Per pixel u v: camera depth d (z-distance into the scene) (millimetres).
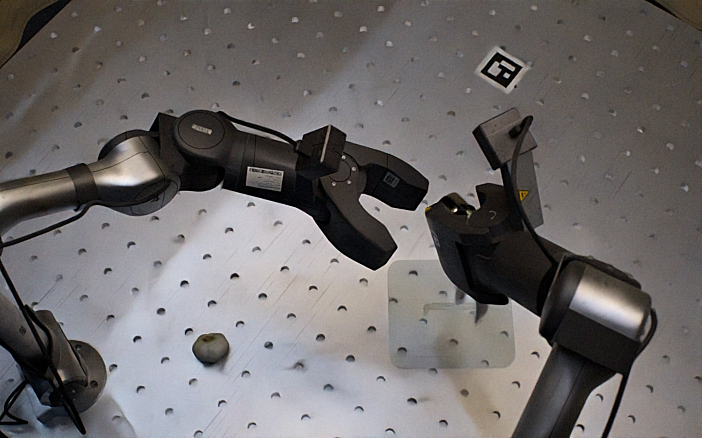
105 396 1253
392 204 1038
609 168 1402
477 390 1255
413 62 1502
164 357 1280
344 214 948
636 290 690
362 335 1290
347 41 1506
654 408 1241
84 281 1327
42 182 869
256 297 1315
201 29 1518
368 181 1018
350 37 1509
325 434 1230
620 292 682
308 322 1299
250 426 1247
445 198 991
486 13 1530
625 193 1384
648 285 1319
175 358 1277
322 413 1242
